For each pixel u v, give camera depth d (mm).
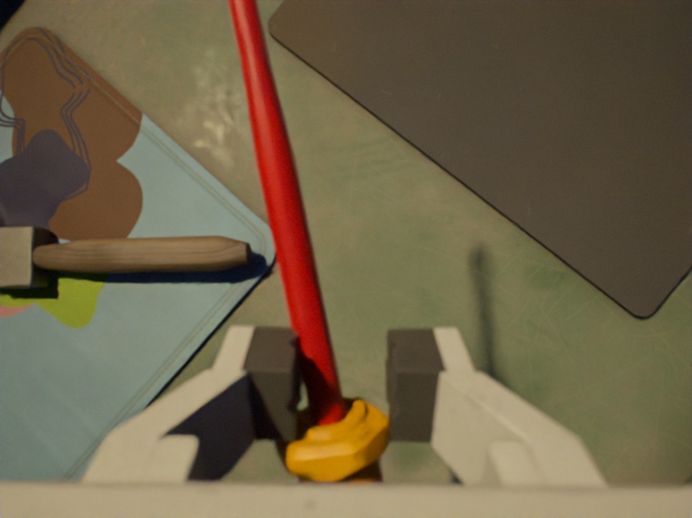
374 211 239
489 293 232
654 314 224
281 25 244
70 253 231
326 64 241
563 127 228
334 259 240
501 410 74
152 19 256
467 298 232
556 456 65
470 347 231
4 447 247
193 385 80
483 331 231
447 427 85
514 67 232
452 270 234
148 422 71
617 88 227
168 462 64
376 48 239
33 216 252
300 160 244
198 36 253
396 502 50
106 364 244
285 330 96
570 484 61
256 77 89
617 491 52
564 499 51
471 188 231
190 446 66
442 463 229
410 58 237
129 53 256
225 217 243
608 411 224
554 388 226
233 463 87
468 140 232
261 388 86
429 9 238
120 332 244
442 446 88
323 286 239
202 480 69
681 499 51
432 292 234
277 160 90
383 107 237
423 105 235
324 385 96
